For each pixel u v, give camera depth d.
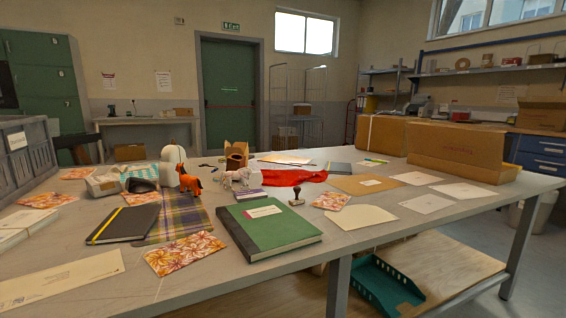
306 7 4.683
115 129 3.839
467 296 1.313
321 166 1.482
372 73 5.049
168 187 1.093
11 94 2.898
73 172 1.263
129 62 3.714
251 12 4.284
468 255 1.630
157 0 3.681
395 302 1.237
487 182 1.223
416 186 1.171
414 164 1.549
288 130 4.703
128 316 0.471
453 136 1.293
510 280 1.498
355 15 5.176
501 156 1.144
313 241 0.696
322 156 1.735
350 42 5.279
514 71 3.106
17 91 2.911
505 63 2.979
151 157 3.859
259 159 1.593
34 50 2.891
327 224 0.803
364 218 0.832
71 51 3.057
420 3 4.067
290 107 5.036
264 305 1.209
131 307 0.476
